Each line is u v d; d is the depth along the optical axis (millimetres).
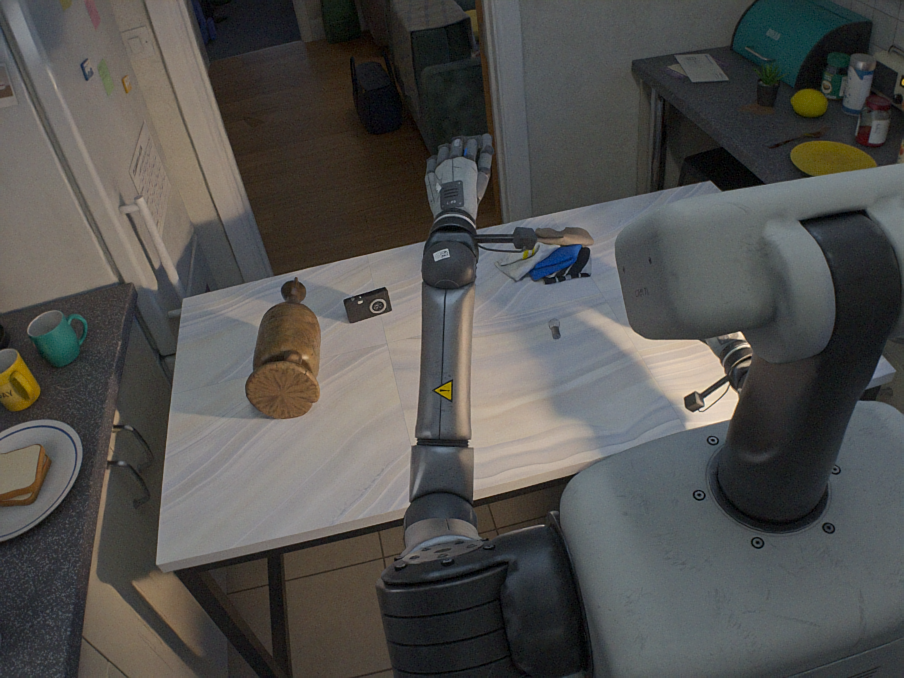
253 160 3964
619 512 453
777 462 391
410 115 4143
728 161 2100
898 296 309
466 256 888
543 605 454
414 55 3134
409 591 461
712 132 1739
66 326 1290
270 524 1097
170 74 1831
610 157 2334
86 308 1454
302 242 3231
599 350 1299
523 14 1958
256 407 1237
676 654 377
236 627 1246
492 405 1230
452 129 3233
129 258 1491
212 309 1544
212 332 1482
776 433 389
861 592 385
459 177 965
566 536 469
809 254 307
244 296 1564
